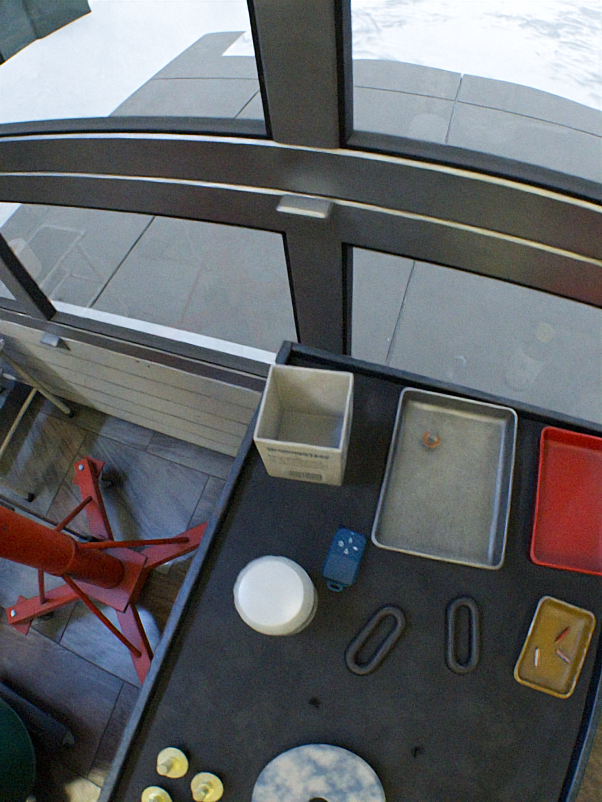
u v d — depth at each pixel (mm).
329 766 380
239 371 937
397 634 452
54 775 1027
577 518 496
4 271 898
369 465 560
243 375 938
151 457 1518
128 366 1116
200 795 355
